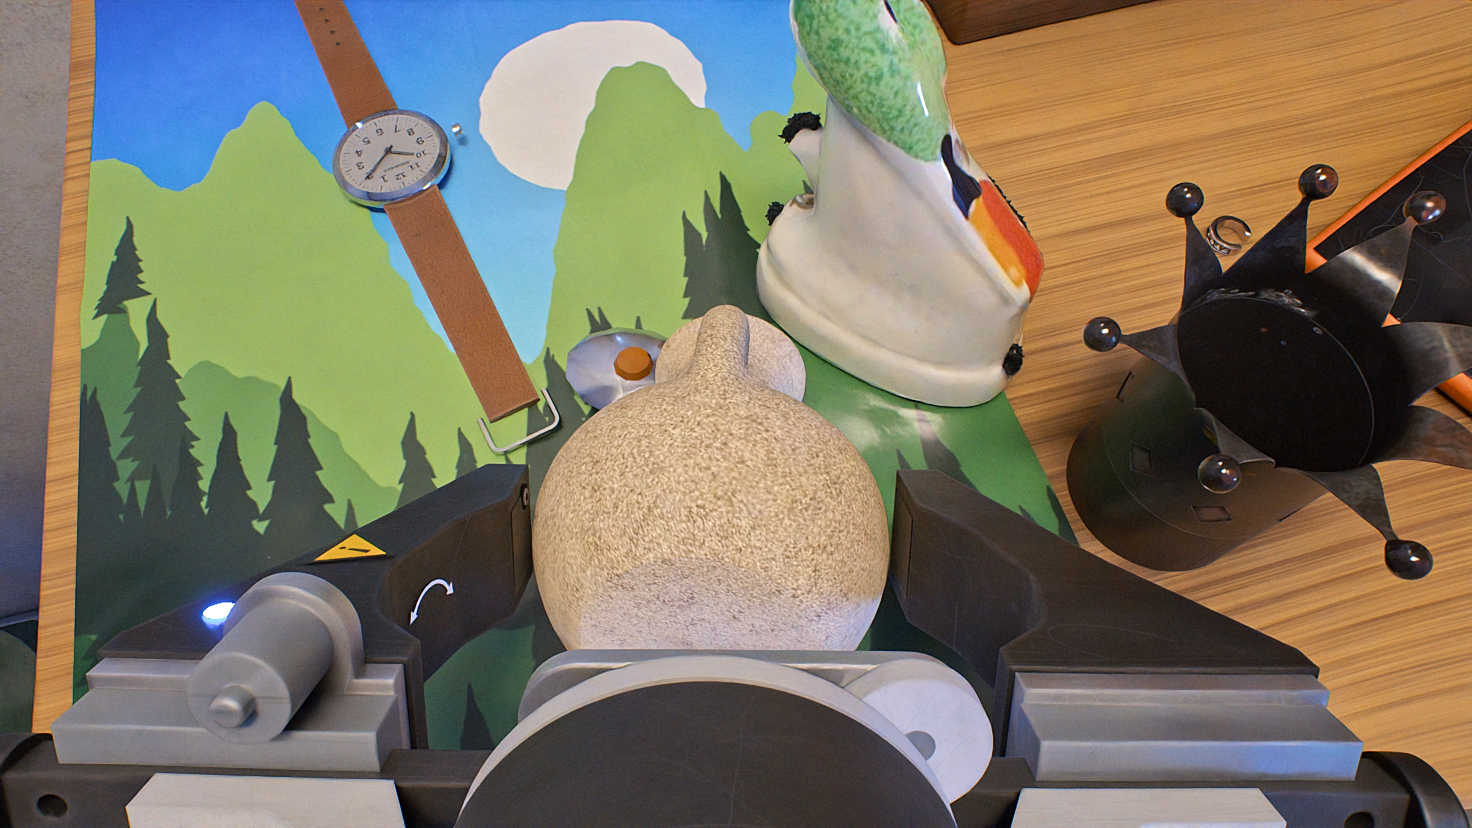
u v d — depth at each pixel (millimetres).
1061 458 270
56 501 271
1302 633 247
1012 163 315
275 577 115
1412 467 266
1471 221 289
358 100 325
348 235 306
